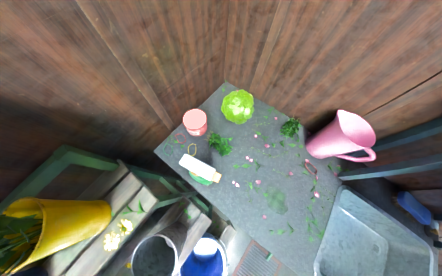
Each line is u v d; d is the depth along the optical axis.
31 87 0.152
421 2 0.152
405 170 0.257
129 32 0.215
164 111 0.416
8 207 0.151
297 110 0.500
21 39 0.121
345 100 0.359
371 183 0.430
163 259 0.388
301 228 0.369
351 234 0.472
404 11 0.174
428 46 0.180
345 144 0.333
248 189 0.414
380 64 0.252
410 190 0.396
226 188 0.415
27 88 0.149
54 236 0.158
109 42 0.196
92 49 0.187
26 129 0.170
